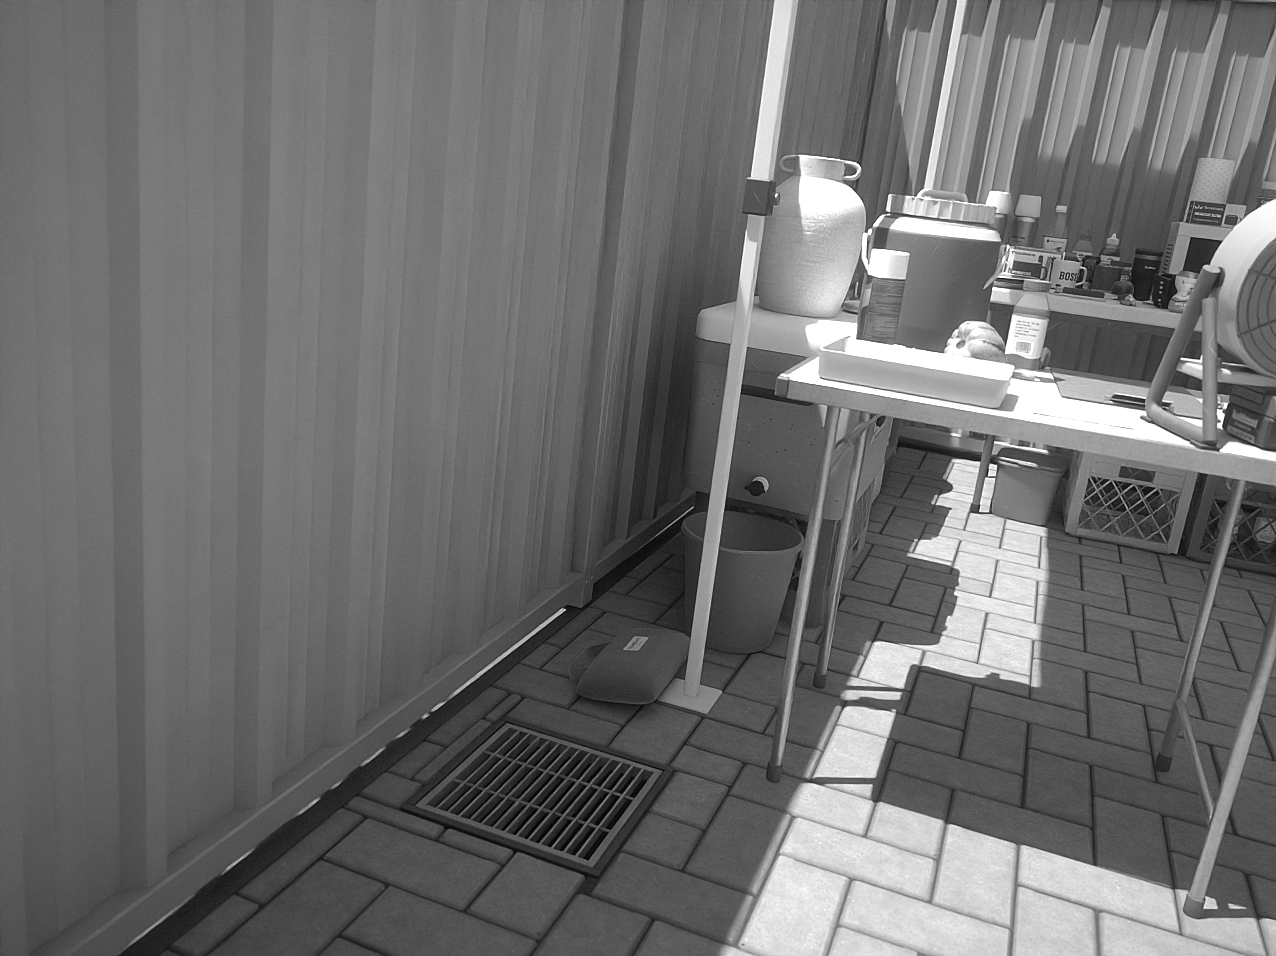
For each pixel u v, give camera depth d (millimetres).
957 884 1603
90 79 1013
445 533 1842
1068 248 4064
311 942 1340
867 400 1535
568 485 2250
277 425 1330
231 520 1323
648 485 2806
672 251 2635
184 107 1121
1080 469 3374
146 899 1264
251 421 1302
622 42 2117
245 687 1396
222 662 1360
